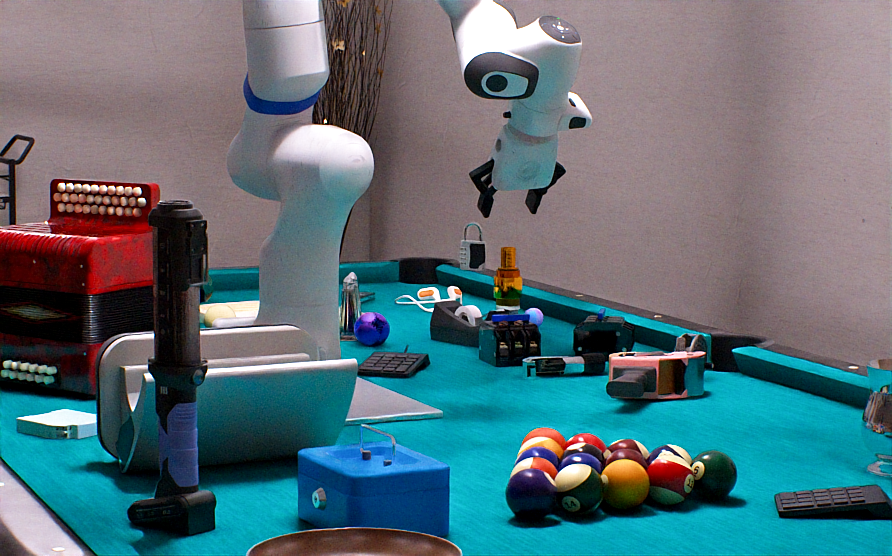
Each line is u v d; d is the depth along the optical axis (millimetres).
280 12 2664
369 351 3297
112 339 2402
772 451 2513
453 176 6725
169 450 2081
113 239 2842
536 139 3092
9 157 6862
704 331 3266
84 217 3016
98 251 2814
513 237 6321
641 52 5518
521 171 3127
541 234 6139
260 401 2348
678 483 2198
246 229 7250
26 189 6900
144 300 2909
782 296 4925
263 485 2313
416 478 2053
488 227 6488
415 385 2983
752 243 5042
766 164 4965
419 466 2065
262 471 2388
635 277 5610
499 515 2178
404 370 3048
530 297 3734
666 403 2845
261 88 2698
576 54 2987
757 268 5026
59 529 1928
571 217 5951
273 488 2299
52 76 6891
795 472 2390
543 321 3651
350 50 7334
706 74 5208
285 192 2700
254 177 2755
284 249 2721
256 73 2699
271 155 2718
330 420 2418
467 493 2283
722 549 2030
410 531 1982
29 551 1847
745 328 5090
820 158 4745
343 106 6973
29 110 6872
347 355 3255
